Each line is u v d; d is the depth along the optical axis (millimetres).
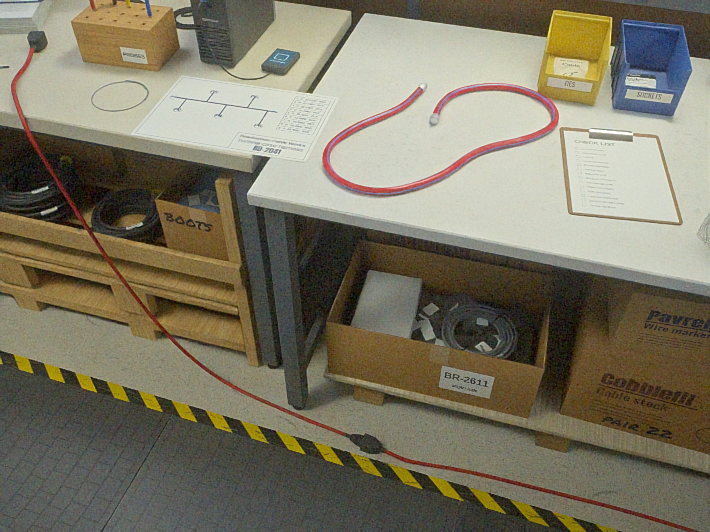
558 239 1342
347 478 1901
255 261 1819
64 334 2268
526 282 1994
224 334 2136
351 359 1916
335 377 1982
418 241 2039
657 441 1836
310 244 2341
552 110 1647
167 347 2231
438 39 1930
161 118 1639
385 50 1884
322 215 1420
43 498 1855
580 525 1812
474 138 1586
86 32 1762
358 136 1590
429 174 1489
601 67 1711
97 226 2087
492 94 1723
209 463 1932
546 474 1918
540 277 1966
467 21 2054
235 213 1730
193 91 1727
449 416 2050
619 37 1743
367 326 1917
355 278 2101
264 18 1927
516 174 1490
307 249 2324
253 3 1837
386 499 1858
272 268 1631
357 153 1542
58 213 2170
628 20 1744
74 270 2112
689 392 1671
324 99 1702
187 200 2014
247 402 2083
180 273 2053
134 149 1618
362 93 1724
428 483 1893
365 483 1891
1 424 2019
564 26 1803
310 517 1821
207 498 1858
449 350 1771
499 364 1756
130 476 1903
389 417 2046
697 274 1275
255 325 2056
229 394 2103
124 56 1786
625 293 1607
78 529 1787
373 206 1411
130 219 2226
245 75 1785
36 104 1682
